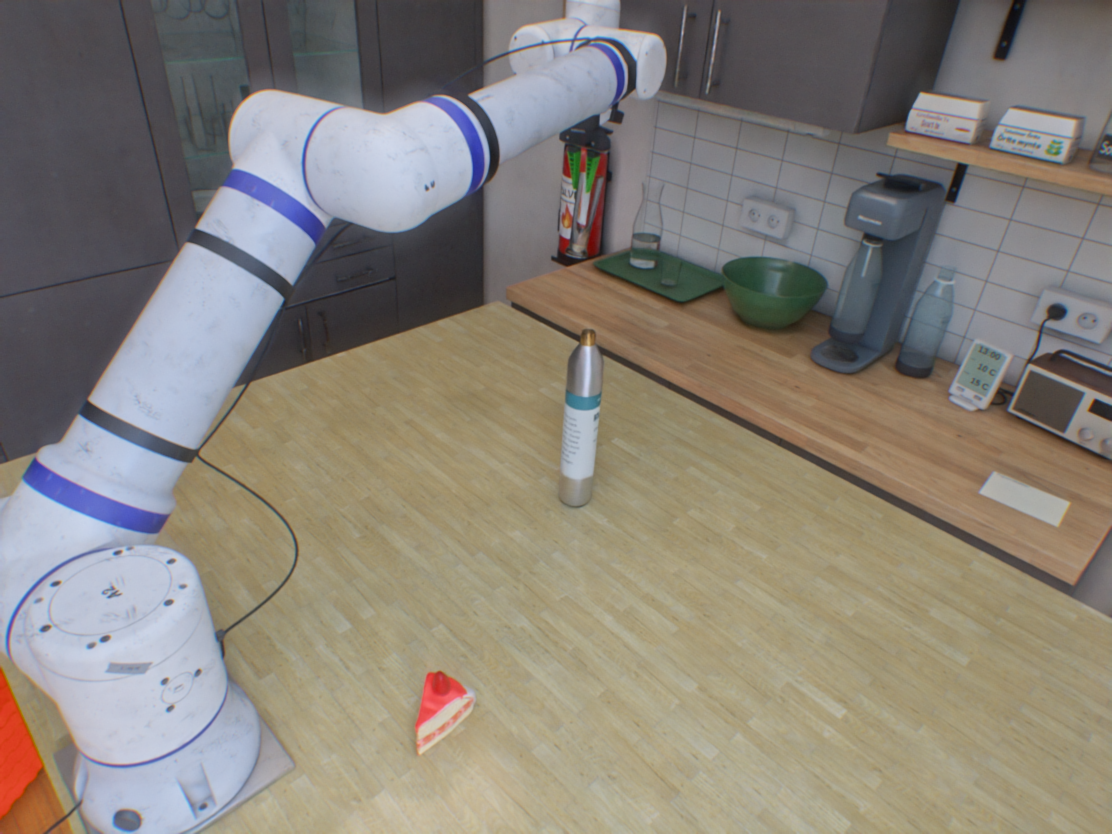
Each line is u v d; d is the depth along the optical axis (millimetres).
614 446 1548
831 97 1587
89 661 713
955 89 1731
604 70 1172
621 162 2497
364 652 1085
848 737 1014
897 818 924
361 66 2478
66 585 776
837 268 2078
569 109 1117
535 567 1246
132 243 2217
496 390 1706
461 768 946
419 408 1626
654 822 903
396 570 1223
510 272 3116
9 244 2009
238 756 889
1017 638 1177
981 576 1288
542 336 1940
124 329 2305
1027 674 1119
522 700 1033
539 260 2961
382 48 2498
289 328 2700
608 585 1221
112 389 873
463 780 933
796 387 1797
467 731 989
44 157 1981
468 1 2645
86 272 2165
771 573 1265
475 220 3089
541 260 2952
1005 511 1444
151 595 771
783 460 1540
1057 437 1675
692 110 2229
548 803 915
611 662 1094
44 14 1858
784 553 1308
